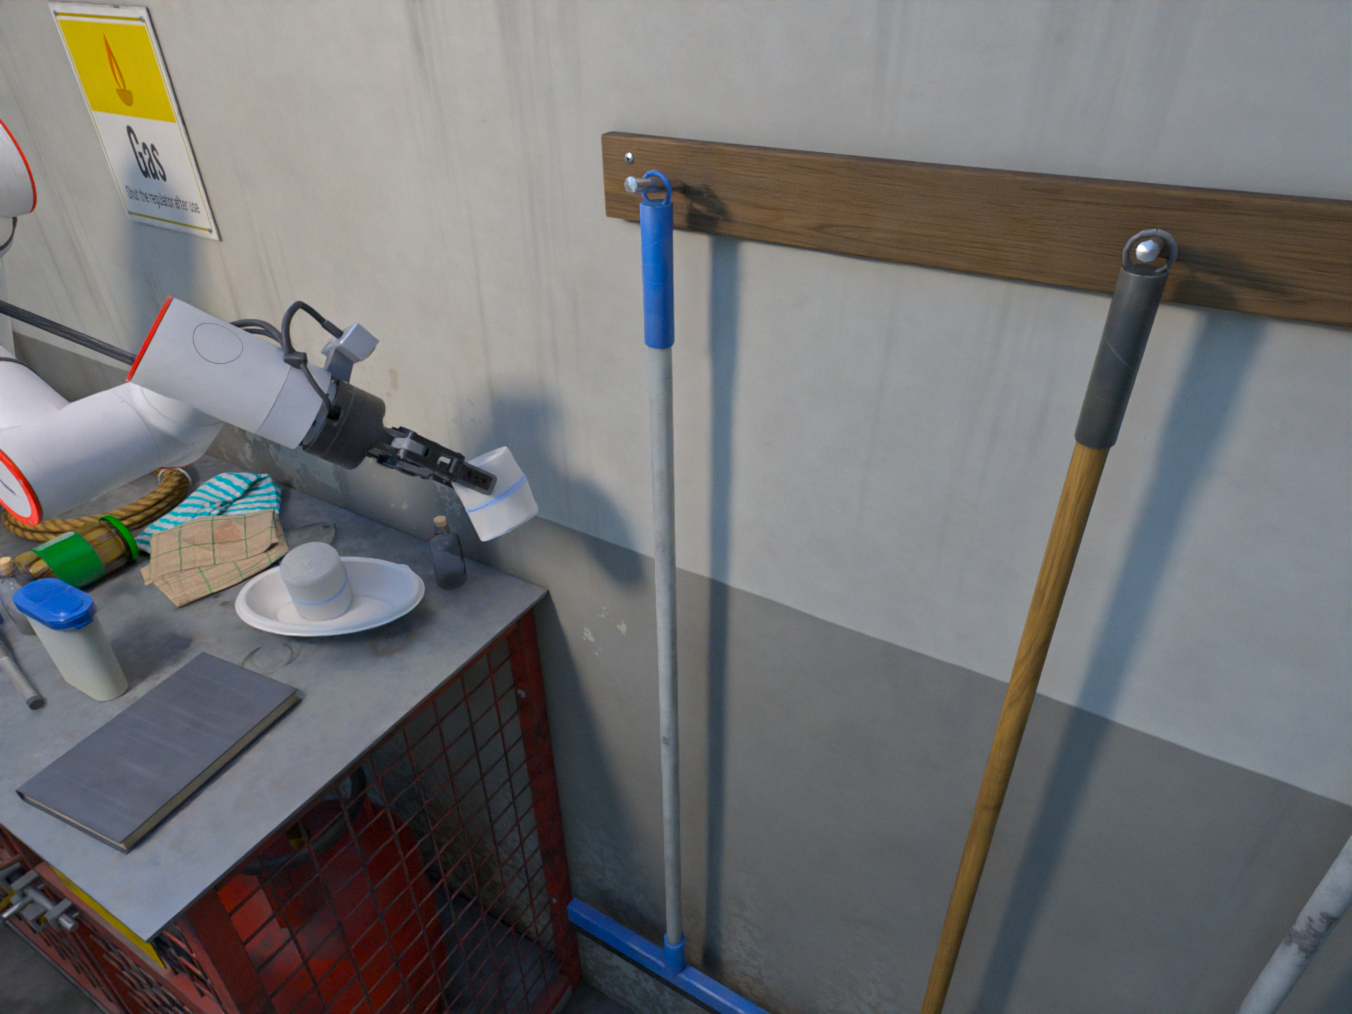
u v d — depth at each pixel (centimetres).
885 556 81.1
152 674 99.3
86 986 161.2
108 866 78.7
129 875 77.9
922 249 63.6
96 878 77.8
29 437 69.1
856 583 84.5
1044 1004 100.0
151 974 110.3
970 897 88.1
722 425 83.8
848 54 61.7
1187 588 67.6
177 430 76.0
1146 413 62.9
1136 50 53.2
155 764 86.1
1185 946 85.0
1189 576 67.1
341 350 77.5
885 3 59.0
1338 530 60.2
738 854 118.2
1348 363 55.3
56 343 151.9
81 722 93.4
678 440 87.7
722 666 101.0
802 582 88.2
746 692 101.0
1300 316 53.7
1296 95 50.4
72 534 110.8
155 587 112.9
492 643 109.8
